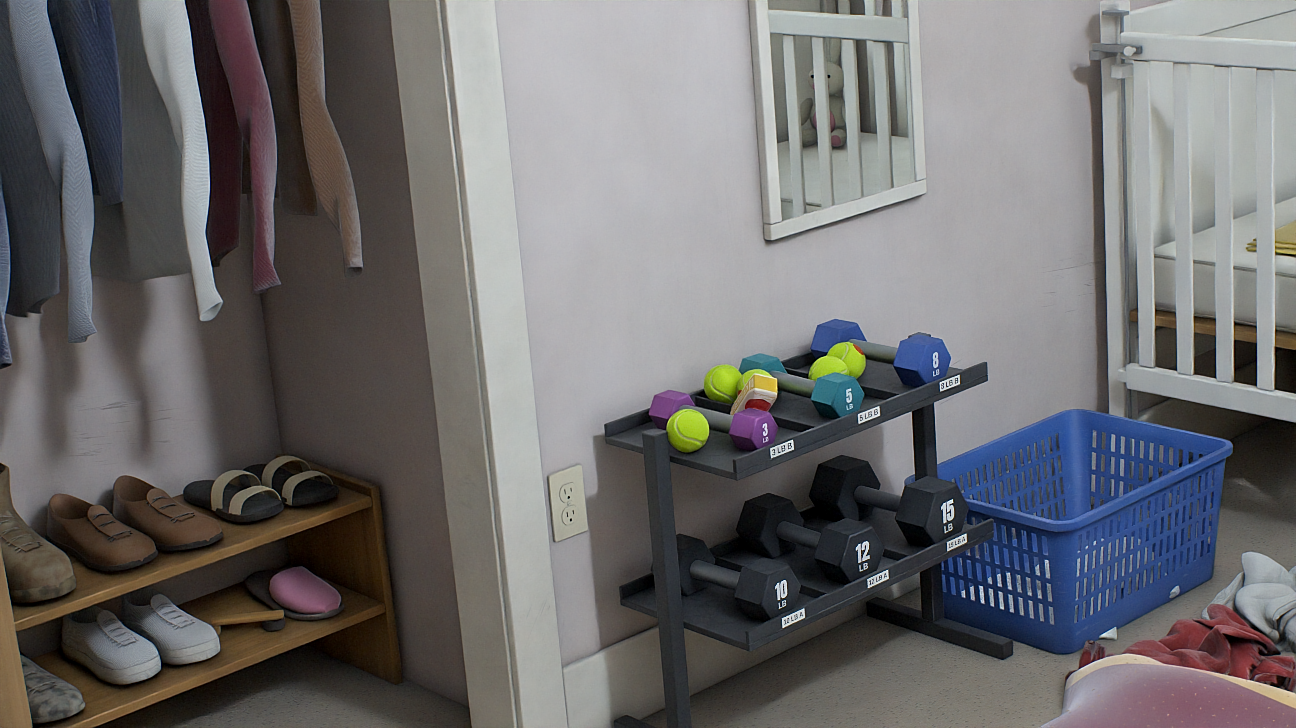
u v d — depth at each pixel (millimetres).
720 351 3691
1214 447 4028
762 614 3424
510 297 3342
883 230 3921
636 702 3668
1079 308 4353
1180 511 3926
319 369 3877
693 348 3647
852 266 3881
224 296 3916
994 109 4077
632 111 3473
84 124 3137
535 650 3492
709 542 3746
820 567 3572
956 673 3760
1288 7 4537
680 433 3360
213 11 3151
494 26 3240
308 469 3845
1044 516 4223
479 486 3413
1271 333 4012
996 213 4130
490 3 3228
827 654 3877
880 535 3753
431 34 3211
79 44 3041
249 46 3181
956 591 3933
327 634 3778
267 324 3973
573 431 3496
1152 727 2222
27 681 3514
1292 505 4380
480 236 3285
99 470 3802
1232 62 3921
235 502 3711
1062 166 4244
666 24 3492
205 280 3171
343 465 3898
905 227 3960
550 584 3491
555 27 3340
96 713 3504
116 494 3729
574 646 3571
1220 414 4734
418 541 3775
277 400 4015
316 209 3358
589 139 3422
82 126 3141
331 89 3625
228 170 3291
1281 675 3517
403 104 3308
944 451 4137
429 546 3753
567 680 3554
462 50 3207
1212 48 3945
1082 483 4268
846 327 3722
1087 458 4252
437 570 3753
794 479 3866
